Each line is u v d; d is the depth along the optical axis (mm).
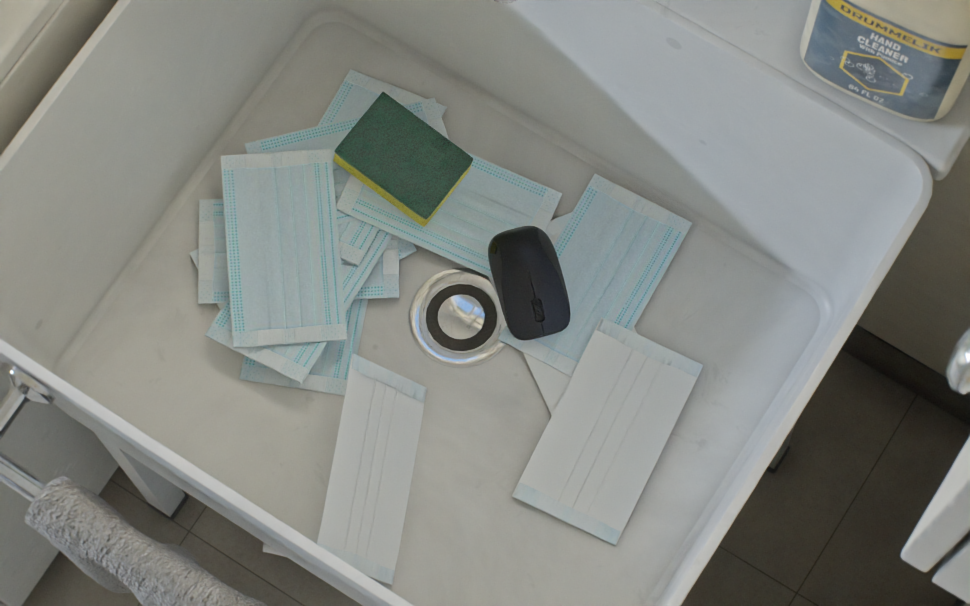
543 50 1746
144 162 1766
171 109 1758
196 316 1834
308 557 1535
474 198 1845
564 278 1833
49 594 2335
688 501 1777
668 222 1846
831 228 1716
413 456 1790
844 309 1692
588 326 1817
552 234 1846
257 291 1801
